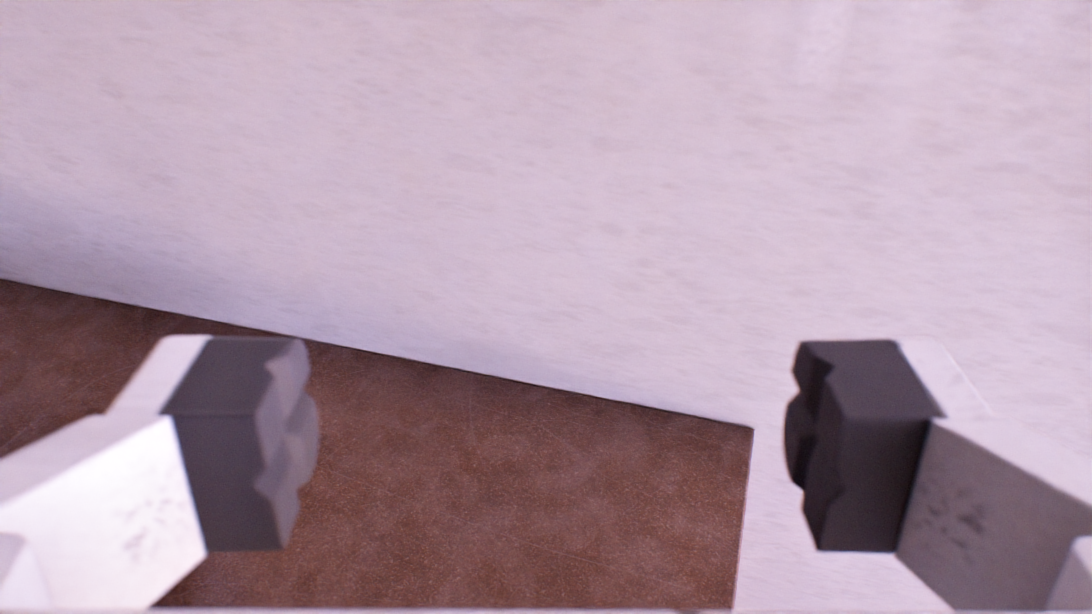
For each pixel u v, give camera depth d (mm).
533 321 454
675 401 470
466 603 397
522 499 436
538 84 354
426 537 421
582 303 435
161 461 83
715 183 366
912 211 351
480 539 420
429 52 356
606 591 401
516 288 440
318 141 405
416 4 343
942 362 91
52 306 531
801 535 527
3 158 470
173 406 84
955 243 357
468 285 447
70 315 526
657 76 338
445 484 442
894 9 298
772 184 359
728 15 314
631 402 480
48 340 512
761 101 334
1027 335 380
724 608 395
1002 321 378
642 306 426
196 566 410
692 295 413
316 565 410
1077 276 353
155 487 83
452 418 471
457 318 467
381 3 346
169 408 84
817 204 360
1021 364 392
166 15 377
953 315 383
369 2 347
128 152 442
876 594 551
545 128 368
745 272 395
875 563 528
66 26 395
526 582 404
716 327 424
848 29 307
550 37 338
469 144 384
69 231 500
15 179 479
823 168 348
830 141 339
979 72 306
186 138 425
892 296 384
